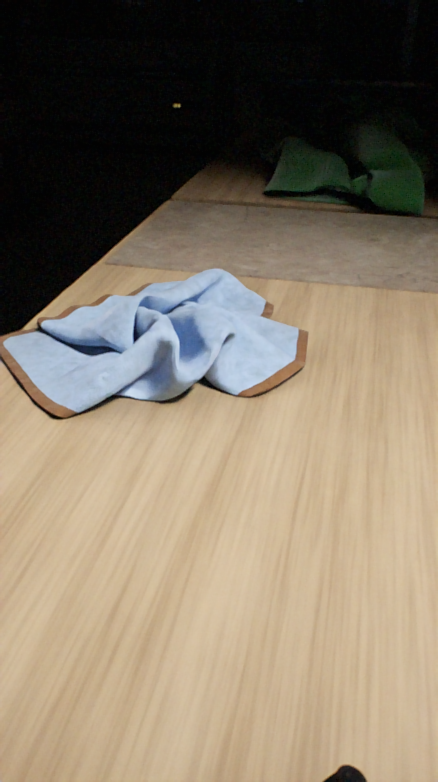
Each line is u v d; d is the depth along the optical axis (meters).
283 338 0.520
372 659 0.286
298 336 0.520
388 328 0.576
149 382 0.475
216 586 0.320
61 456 0.409
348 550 0.342
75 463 0.403
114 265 0.703
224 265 0.702
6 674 0.277
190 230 0.806
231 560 0.335
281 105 1.412
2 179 3.414
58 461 0.405
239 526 0.357
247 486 0.386
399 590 0.320
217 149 5.515
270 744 0.253
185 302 0.558
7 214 3.385
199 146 5.175
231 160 1.169
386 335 0.564
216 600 0.313
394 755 0.250
